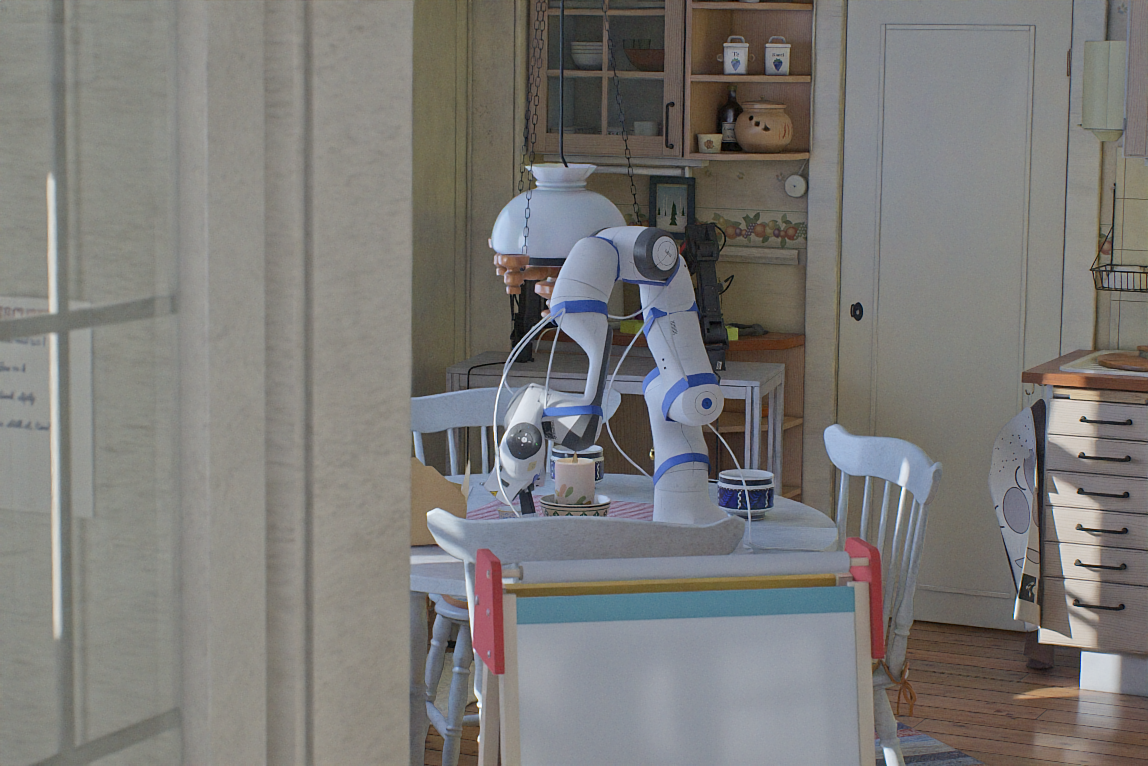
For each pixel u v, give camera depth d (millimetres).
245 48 2289
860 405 8211
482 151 8257
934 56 7980
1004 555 8066
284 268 2386
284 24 2357
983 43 7911
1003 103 7906
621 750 3809
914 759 6645
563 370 7685
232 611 2332
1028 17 7843
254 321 2332
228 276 2289
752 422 7524
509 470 5128
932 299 8071
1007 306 7972
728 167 8305
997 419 8026
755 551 5478
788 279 8262
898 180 8074
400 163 2530
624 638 3821
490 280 8297
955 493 8111
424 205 8051
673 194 8386
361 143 2459
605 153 8124
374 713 2557
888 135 8071
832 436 6061
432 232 8109
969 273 8011
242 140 2295
